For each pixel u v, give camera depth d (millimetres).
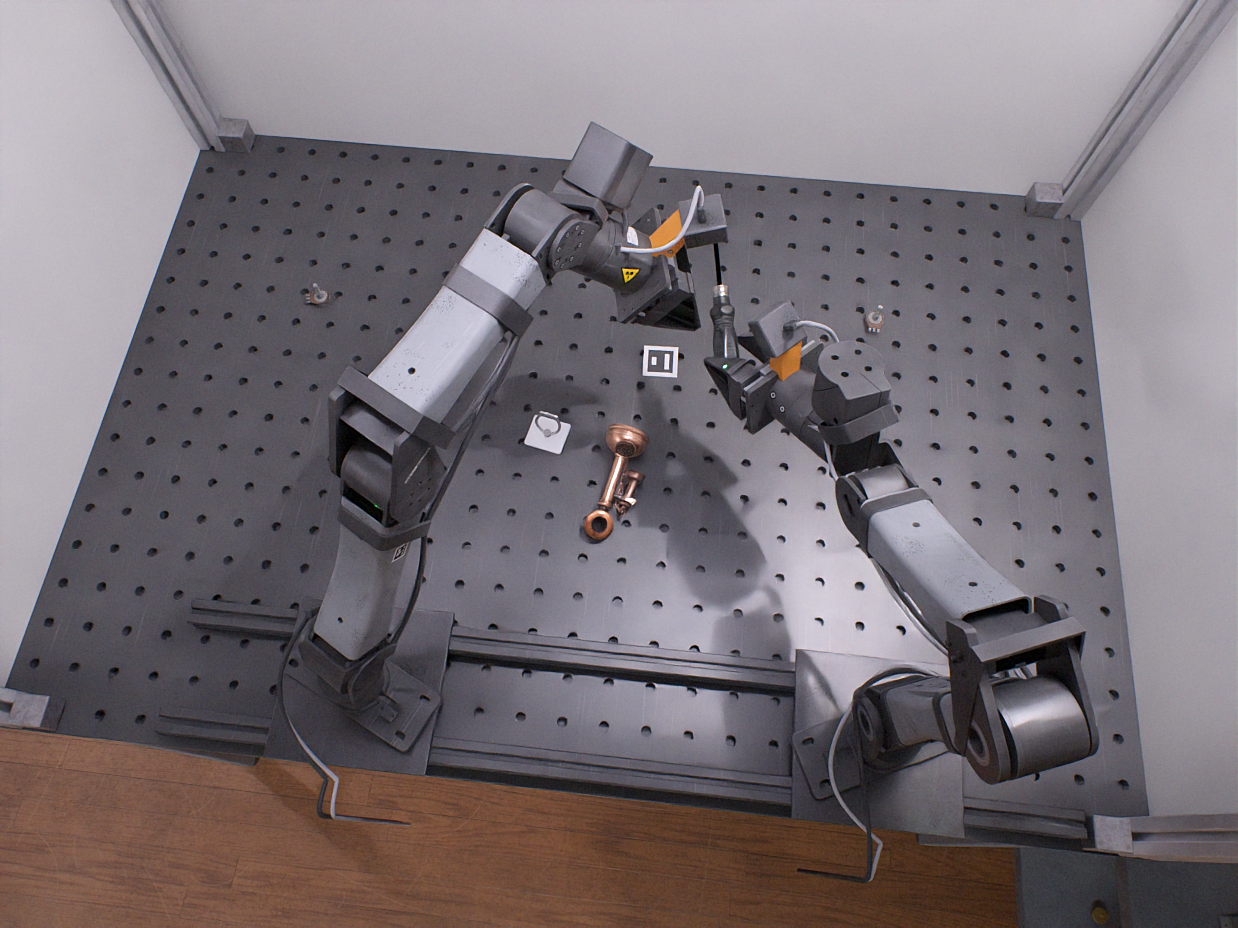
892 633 1113
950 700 728
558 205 769
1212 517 966
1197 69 1078
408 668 1066
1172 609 1022
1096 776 1046
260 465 1209
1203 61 1067
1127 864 1226
